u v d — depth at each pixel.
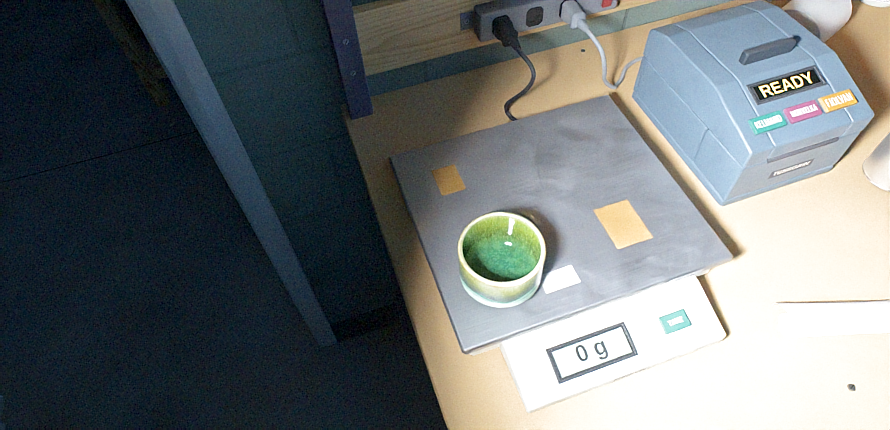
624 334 0.674
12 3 2.875
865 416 0.638
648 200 0.760
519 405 0.664
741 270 0.756
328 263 1.379
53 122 2.324
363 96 0.931
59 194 2.085
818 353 0.683
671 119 0.861
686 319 0.680
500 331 0.657
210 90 0.890
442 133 0.936
